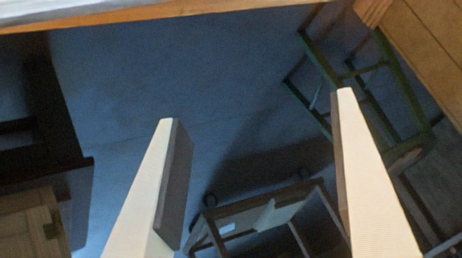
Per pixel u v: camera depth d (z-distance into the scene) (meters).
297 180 3.602
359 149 0.103
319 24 2.028
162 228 0.108
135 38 1.634
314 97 2.100
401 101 3.163
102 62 1.663
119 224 0.110
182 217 0.120
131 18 0.280
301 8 1.885
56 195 1.399
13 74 1.536
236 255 4.710
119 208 2.695
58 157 1.359
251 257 5.052
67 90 1.706
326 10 1.967
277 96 2.394
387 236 0.089
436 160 3.590
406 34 1.835
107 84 1.771
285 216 3.411
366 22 1.974
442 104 1.755
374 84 2.763
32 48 1.481
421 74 1.811
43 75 1.504
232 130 2.492
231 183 3.094
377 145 1.827
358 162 0.101
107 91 1.804
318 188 3.259
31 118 1.463
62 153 1.369
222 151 2.648
